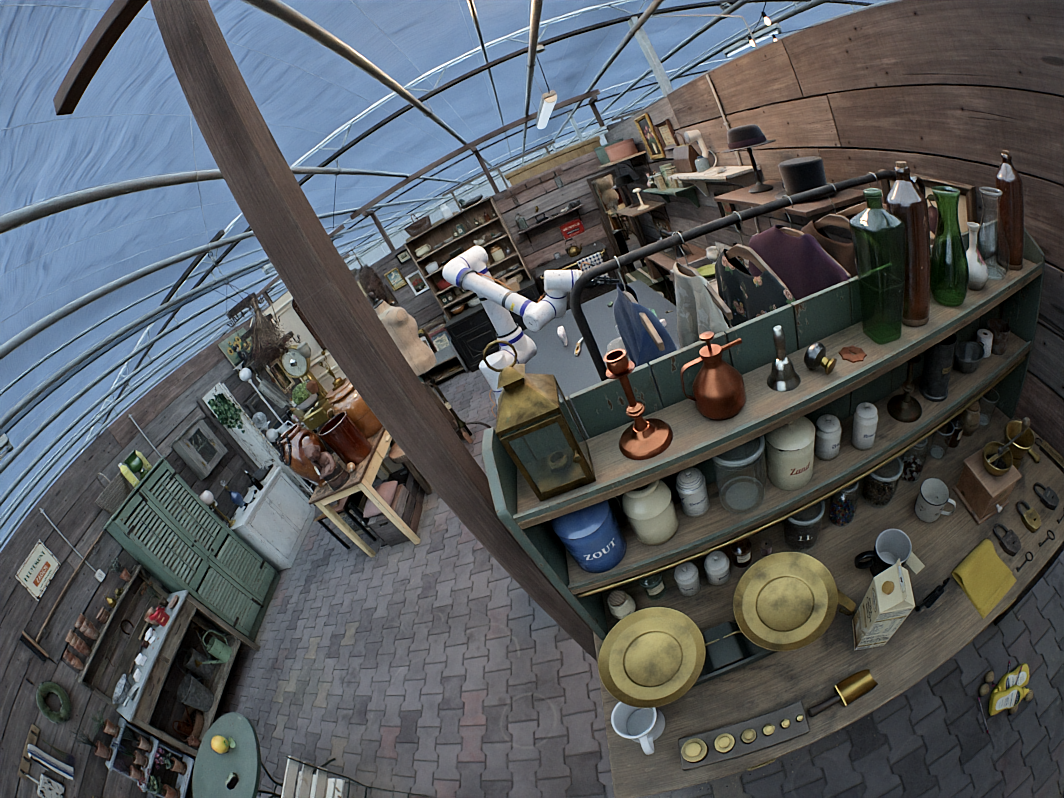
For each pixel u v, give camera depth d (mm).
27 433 1312
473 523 704
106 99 386
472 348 4998
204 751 972
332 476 2454
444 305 4955
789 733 449
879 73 549
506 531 719
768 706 537
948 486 608
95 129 442
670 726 603
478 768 1309
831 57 685
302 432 2499
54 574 1175
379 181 4499
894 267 454
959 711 519
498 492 591
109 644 1419
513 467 688
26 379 973
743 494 689
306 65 1104
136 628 1735
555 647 1732
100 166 608
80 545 1526
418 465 625
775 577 610
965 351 549
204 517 2685
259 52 795
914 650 428
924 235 369
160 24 173
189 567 2321
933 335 424
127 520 2080
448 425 655
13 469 1271
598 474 597
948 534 536
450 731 1519
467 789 1226
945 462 654
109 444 2106
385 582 2637
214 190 1625
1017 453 450
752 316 875
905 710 696
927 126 511
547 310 1687
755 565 639
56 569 1211
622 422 663
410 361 2937
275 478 3635
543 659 1700
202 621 2438
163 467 2404
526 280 4860
